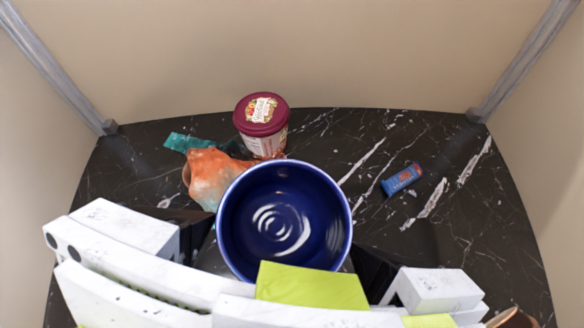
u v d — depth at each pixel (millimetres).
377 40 390
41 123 337
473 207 409
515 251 342
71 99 405
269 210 194
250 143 435
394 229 399
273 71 466
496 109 482
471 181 444
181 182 464
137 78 437
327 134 522
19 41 234
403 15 333
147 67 416
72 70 370
